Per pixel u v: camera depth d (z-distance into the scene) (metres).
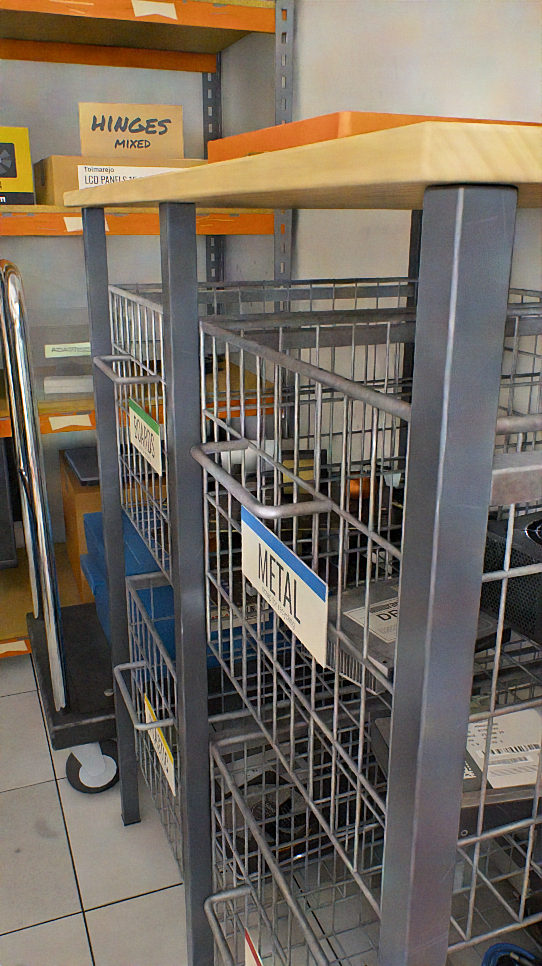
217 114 1.969
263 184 0.388
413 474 0.326
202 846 0.840
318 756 1.145
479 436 0.309
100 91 1.883
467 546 0.323
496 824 0.510
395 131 0.274
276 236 1.629
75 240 1.960
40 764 1.435
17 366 1.112
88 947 1.076
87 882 1.181
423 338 0.308
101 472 1.106
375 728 0.583
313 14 1.482
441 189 0.286
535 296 0.948
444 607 0.328
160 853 1.235
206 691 0.785
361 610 0.693
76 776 1.330
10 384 1.440
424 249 0.300
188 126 1.976
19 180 1.545
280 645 1.457
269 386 1.771
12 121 1.837
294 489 0.511
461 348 0.295
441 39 1.127
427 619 0.329
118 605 1.172
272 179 0.377
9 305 1.093
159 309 0.778
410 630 0.343
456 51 1.099
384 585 0.740
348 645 0.459
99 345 1.053
